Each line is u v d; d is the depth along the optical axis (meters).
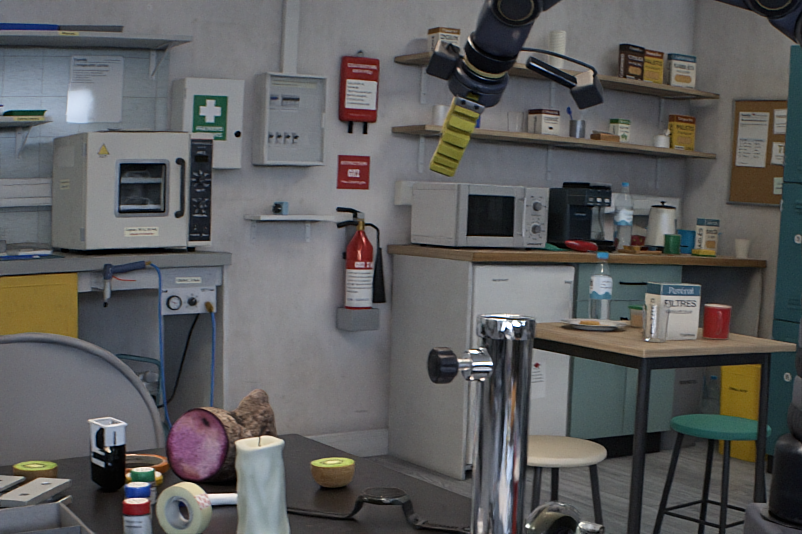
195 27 4.095
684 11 5.570
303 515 1.265
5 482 1.207
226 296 3.838
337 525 1.233
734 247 5.667
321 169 4.594
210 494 1.284
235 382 4.599
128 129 3.663
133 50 3.965
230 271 4.464
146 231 3.691
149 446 1.937
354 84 4.541
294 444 1.620
